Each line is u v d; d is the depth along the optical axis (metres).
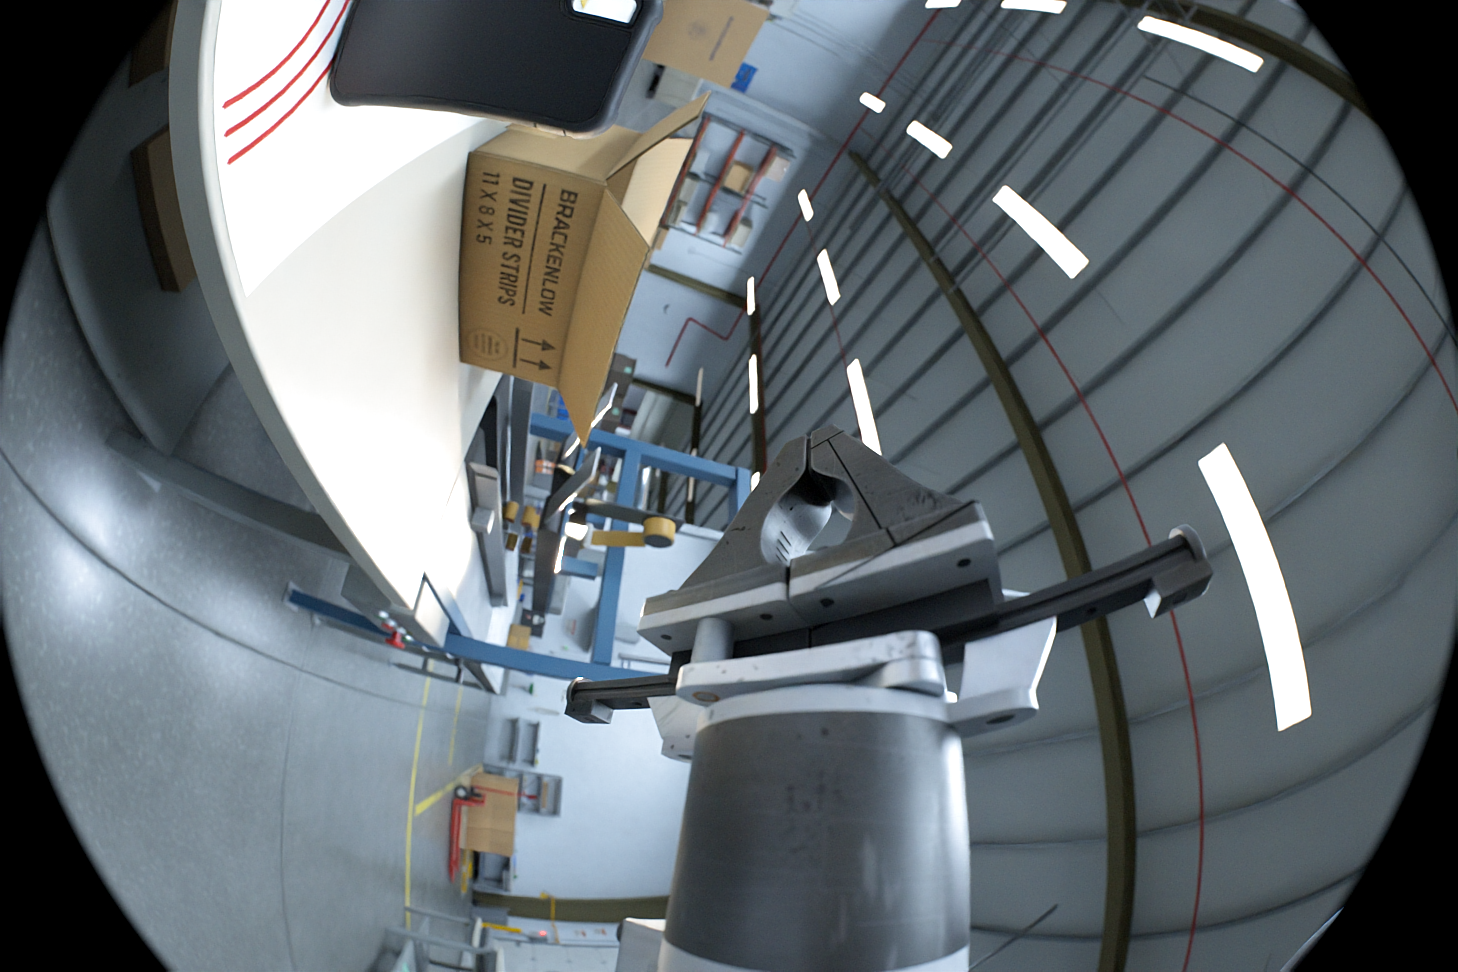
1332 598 1.355
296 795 0.873
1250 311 2.601
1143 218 4.102
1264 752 1.605
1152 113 3.391
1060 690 4.550
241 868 0.384
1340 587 1.273
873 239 12.017
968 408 7.566
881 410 10.018
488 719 8.113
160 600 0.380
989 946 3.396
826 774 0.056
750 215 16.854
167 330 0.262
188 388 0.350
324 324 0.190
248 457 0.723
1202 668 2.792
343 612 1.087
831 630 0.092
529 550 1.228
